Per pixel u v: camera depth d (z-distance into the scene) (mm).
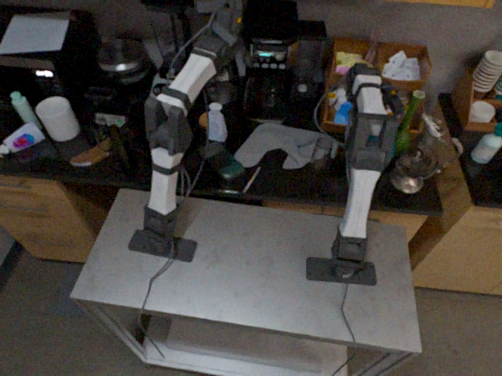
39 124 1417
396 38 1461
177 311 970
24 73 1310
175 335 1592
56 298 1933
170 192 948
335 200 1251
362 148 846
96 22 1538
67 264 2054
